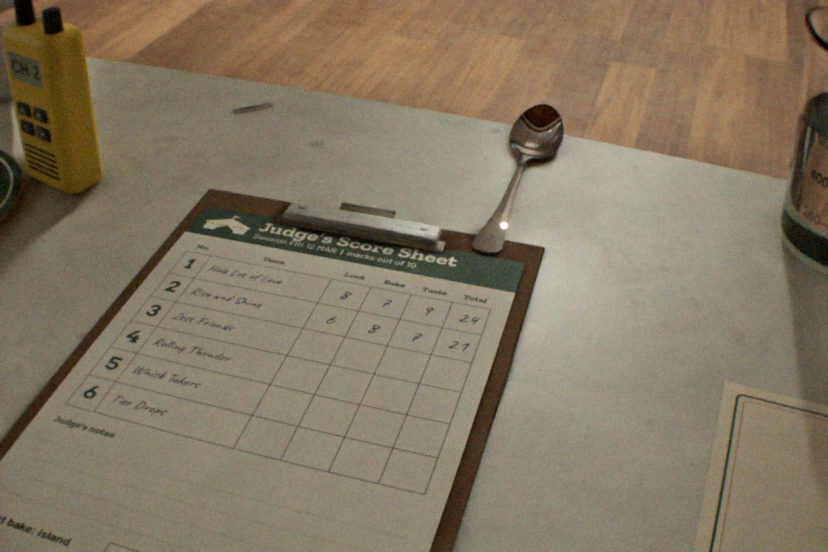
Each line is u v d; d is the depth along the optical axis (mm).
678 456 464
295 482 441
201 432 465
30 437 456
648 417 486
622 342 533
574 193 660
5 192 635
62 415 470
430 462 454
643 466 458
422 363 510
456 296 558
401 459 455
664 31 1496
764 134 1219
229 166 679
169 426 467
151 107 753
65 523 415
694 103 1284
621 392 501
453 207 641
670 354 526
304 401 485
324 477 444
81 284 564
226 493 434
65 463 444
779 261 601
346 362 509
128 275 573
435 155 697
